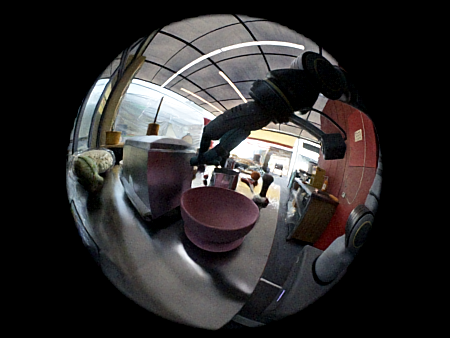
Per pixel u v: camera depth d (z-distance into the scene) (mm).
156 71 1098
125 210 109
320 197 730
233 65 1187
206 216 173
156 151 101
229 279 65
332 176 953
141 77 1065
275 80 57
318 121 1842
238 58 934
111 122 671
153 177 106
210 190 203
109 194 111
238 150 10290
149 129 551
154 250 75
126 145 136
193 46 538
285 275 421
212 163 167
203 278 61
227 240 99
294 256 655
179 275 56
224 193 209
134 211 122
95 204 53
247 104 96
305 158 6781
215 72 1512
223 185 230
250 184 450
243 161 2732
